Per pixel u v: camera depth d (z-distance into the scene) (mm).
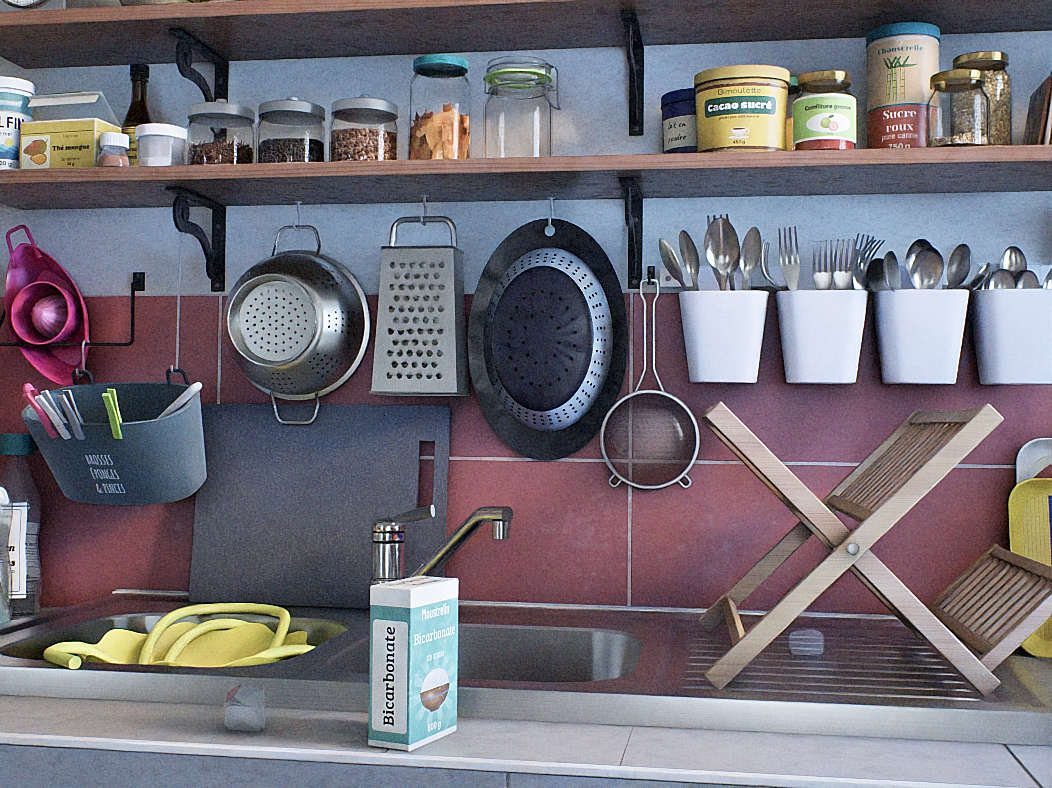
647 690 1202
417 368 1686
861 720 1152
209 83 1857
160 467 1708
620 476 1725
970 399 1662
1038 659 1549
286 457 1793
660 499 1724
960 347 1575
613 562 1731
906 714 1146
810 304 1585
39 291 1849
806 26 1660
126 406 1805
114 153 1737
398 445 1769
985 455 1657
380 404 1791
